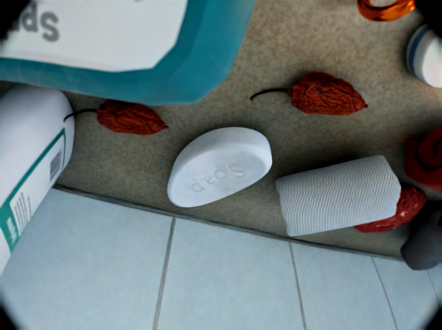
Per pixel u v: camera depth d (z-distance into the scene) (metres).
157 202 0.241
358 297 0.264
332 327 0.225
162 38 0.054
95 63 0.059
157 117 0.152
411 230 0.278
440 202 0.232
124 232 0.222
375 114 0.160
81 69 0.060
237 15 0.053
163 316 0.183
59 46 0.055
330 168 0.171
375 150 0.184
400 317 0.261
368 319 0.246
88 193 0.245
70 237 0.198
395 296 0.284
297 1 0.113
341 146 0.183
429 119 0.160
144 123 0.147
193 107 0.161
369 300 0.266
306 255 0.283
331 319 0.232
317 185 0.164
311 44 0.129
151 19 0.051
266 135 0.177
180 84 0.064
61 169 0.176
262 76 0.144
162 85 0.064
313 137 0.177
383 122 0.165
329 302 0.246
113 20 0.051
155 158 0.196
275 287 0.238
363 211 0.158
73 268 0.182
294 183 0.172
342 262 0.295
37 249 0.180
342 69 0.139
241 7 0.052
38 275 0.167
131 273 0.198
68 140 0.166
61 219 0.206
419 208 0.213
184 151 0.176
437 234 0.205
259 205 0.241
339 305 0.247
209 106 0.160
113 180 0.218
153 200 0.239
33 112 0.124
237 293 0.220
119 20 0.051
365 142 0.179
